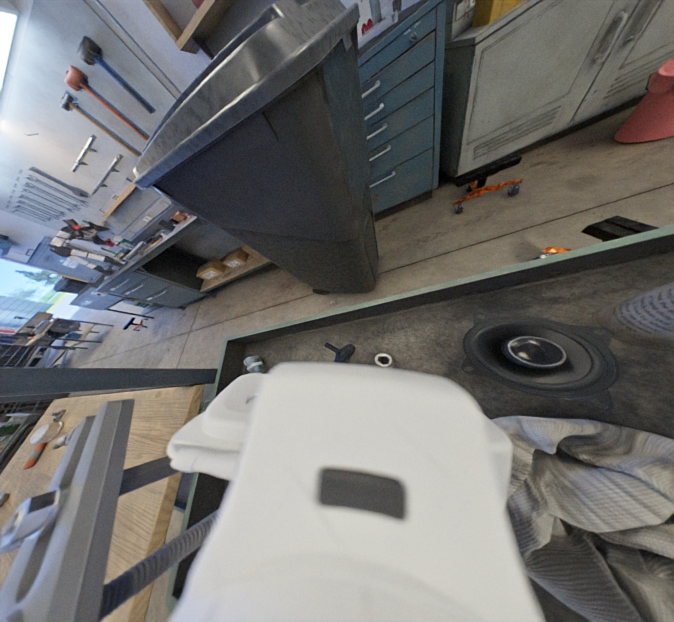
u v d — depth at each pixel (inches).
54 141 48.86
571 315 8.07
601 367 5.89
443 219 50.22
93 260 90.88
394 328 11.56
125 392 18.67
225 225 26.41
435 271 43.62
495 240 40.53
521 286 9.46
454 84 37.54
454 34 33.20
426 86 33.14
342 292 51.78
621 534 4.84
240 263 78.61
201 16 29.71
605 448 5.79
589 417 6.54
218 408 4.63
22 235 76.20
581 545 5.11
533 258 35.30
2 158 51.36
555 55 31.95
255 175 17.43
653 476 4.58
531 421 6.27
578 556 4.89
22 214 66.99
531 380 6.53
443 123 45.93
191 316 96.84
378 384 2.02
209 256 97.38
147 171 18.16
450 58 35.64
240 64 10.92
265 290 75.13
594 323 7.56
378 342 11.60
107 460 4.62
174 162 16.60
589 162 39.35
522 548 5.04
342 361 11.76
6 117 44.11
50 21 33.40
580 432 5.76
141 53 37.71
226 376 14.54
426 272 44.61
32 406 81.42
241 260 76.56
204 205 22.74
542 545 4.95
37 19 33.13
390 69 30.95
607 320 7.01
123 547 9.68
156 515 9.71
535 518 5.13
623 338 6.86
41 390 8.57
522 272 8.26
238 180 18.28
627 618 4.15
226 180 18.49
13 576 3.67
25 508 3.84
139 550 9.15
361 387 1.99
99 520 3.84
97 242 73.76
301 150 14.72
